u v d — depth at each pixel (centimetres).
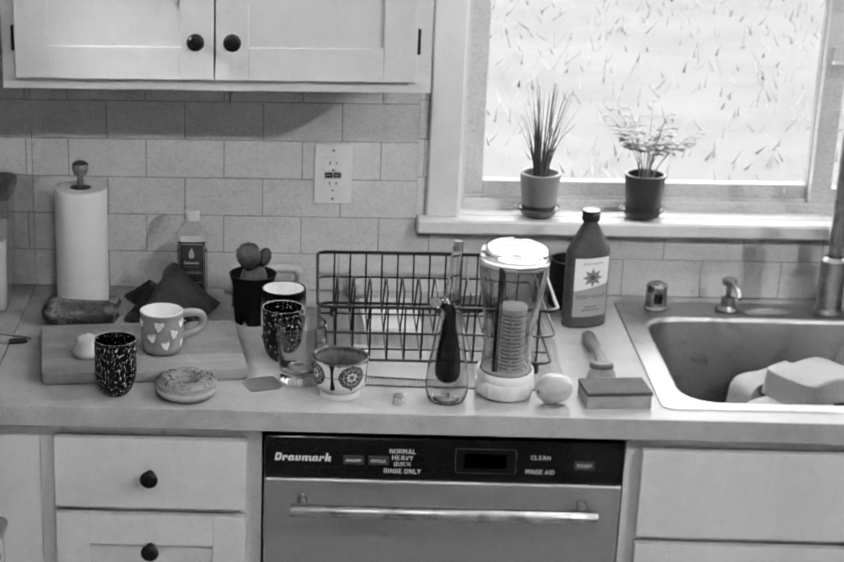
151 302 342.4
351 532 312.1
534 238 355.8
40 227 361.5
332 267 360.5
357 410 303.9
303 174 354.3
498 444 304.4
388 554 313.1
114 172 356.6
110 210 359.3
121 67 316.4
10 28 315.7
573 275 337.8
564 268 346.7
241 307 341.7
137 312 346.6
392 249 358.4
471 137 358.9
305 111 350.0
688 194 360.1
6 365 323.8
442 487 308.1
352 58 313.3
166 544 315.3
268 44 314.2
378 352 327.5
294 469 308.4
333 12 311.6
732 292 357.0
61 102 352.5
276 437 306.6
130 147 354.7
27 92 352.2
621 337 336.7
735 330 346.1
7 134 355.3
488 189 362.3
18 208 360.4
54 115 353.4
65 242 345.9
